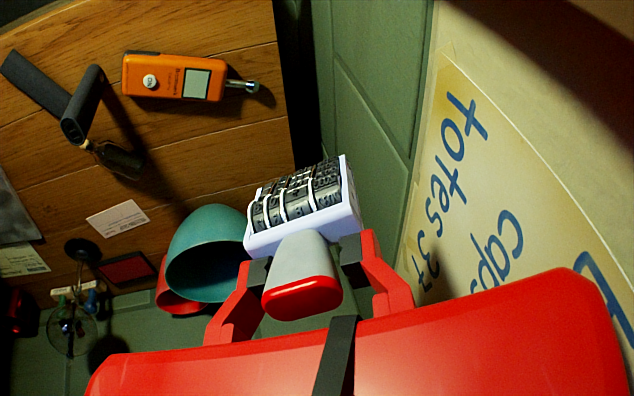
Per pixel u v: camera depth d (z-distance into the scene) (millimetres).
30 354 663
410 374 92
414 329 101
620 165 92
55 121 431
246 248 167
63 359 660
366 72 330
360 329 109
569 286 88
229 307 147
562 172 123
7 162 446
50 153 464
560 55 107
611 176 97
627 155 88
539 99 126
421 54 218
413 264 325
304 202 166
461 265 226
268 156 584
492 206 176
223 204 627
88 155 489
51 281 672
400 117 280
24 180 480
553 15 103
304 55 626
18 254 586
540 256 141
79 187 525
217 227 534
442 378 88
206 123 510
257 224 172
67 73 390
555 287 90
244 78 473
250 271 158
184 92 436
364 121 376
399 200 329
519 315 90
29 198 507
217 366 118
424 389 88
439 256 261
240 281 156
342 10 347
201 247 670
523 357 81
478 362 86
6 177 459
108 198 558
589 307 81
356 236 149
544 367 77
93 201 554
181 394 114
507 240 167
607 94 91
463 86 179
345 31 358
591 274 109
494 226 178
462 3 156
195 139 525
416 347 97
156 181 561
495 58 146
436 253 266
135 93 417
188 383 117
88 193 539
